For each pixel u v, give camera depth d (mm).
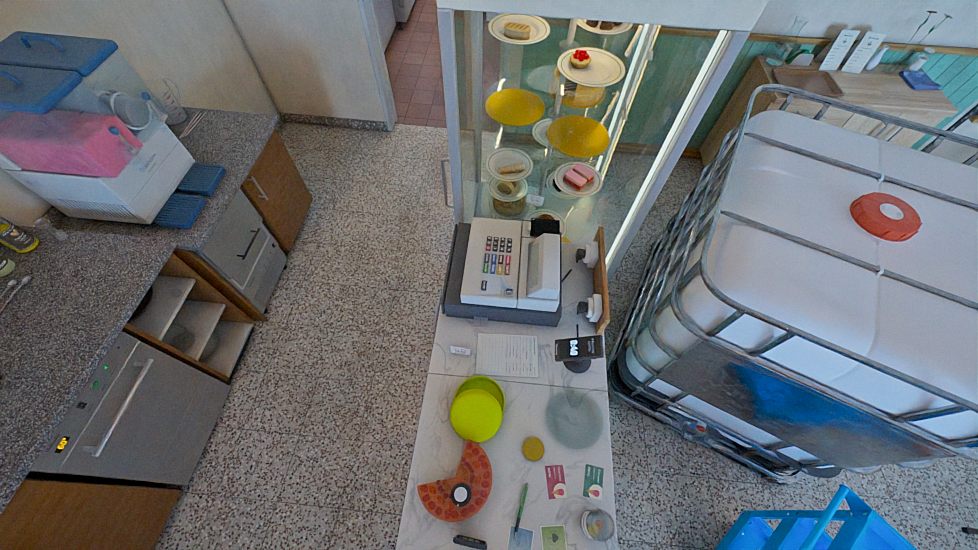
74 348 1305
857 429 1293
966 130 2812
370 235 2699
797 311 1183
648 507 1890
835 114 2325
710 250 1365
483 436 1157
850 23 2310
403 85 3616
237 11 2574
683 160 3190
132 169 1588
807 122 1647
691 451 2028
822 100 1692
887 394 1162
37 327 1340
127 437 1500
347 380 2170
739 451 1923
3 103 1206
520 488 1125
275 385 2144
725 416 1726
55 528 1277
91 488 1379
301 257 2587
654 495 1918
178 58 2244
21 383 1242
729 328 1276
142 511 1594
